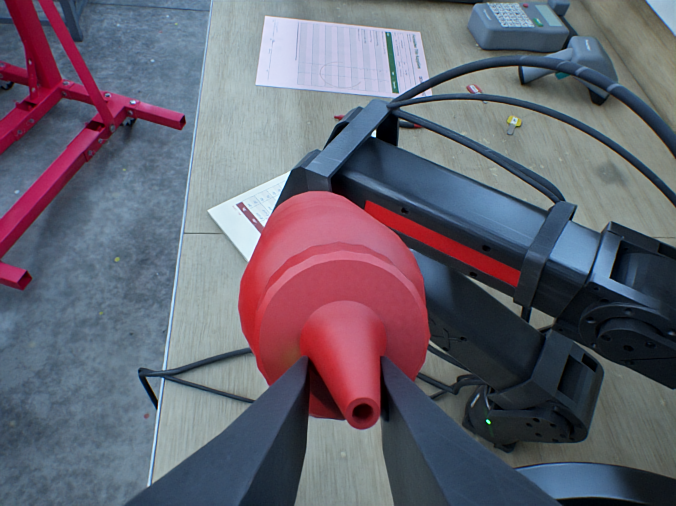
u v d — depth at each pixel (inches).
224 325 21.70
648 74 36.00
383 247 5.62
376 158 14.21
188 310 21.93
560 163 30.52
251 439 3.34
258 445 3.27
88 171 72.30
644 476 9.37
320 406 5.04
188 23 97.22
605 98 33.95
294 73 32.81
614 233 12.68
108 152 74.92
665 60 34.47
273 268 5.53
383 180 13.67
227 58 33.04
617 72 37.39
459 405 20.75
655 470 20.06
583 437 16.05
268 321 4.83
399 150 14.48
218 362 20.68
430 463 3.07
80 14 90.23
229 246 24.17
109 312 59.73
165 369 20.28
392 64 34.66
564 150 31.30
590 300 12.35
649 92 35.90
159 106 82.20
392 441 4.02
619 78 36.93
